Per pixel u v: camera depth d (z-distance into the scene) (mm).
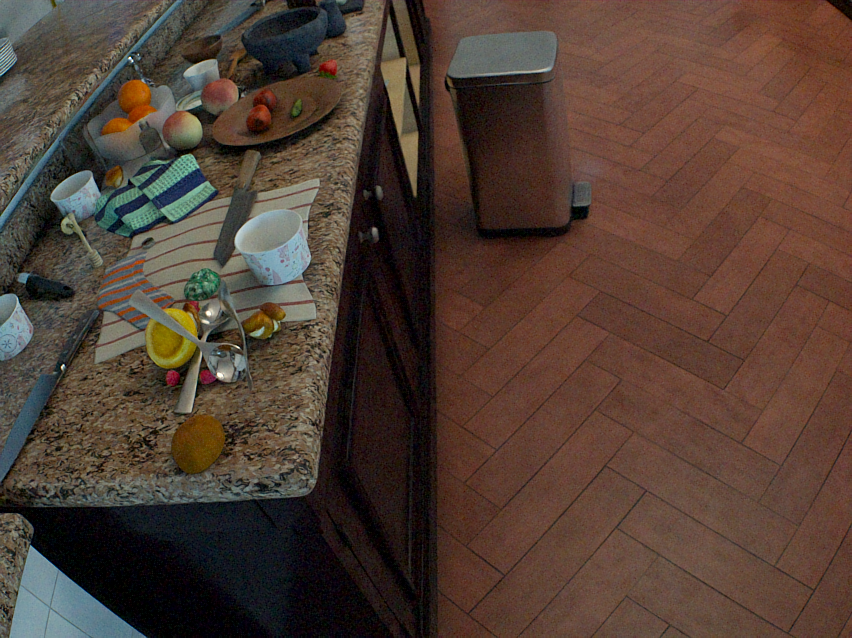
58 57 1185
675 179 2412
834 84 2737
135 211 1153
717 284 2012
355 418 1076
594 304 2060
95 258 1085
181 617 1146
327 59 1501
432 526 1585
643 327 1957
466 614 1477
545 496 1649
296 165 1175
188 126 1277
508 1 3999
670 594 1400
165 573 1004
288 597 1044
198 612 1119
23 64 1270
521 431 1798
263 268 925
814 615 1257
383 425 1333
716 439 1648
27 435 832
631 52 3208
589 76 3086
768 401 1686
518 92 1953
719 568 1411
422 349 1928
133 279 1033
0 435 856
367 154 1482
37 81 1100
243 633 1185
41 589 750
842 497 1436
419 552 1416
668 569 1443
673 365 1840
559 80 2002
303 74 1467
